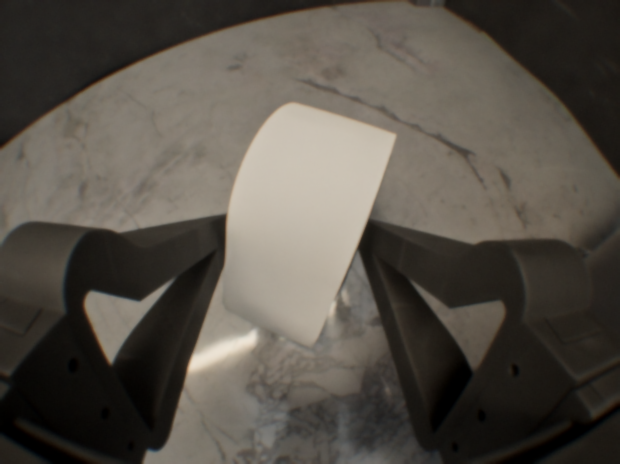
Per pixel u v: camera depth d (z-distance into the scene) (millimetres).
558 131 223
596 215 181
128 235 54
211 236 79
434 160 196
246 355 142
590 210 183
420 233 74
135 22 219
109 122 215
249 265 88
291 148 76
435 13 315
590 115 212
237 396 132
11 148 212
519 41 253
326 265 78
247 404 130
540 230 174
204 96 223
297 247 78
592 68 183
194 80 234
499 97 236
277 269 85
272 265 85
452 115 218
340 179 73
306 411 130
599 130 206
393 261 74
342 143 77
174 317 66
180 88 230
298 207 75
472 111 222
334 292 82
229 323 148
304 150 76
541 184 192
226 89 226
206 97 223
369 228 92
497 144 207
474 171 194
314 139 78
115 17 201
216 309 151
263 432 124
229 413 128
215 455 117
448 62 255
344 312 152
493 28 282
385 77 236
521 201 184
